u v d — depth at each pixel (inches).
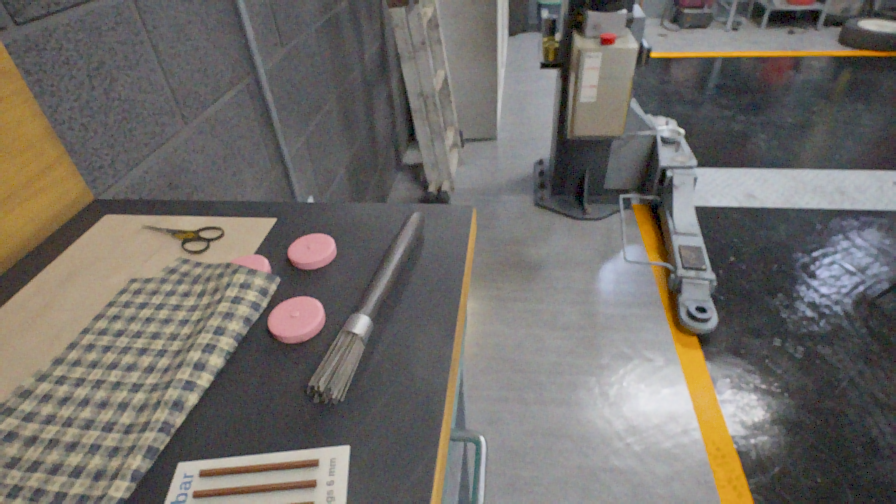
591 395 55.55
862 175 86.31
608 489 47.22
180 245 22.03
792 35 152.75
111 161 28.06
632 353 59.80
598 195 85.25
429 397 15.03
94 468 13.56
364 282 19.36
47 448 14.12
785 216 79.46
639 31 69.65
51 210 23.49
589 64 61.52
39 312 19.07
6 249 21.38
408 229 20.46
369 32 75.95
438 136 82.99
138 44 29.71
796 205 81.45
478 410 54.94
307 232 22.27
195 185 35.62
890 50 135.17
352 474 13.26
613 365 58.59
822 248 72.76
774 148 97.13
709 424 51.84
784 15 160.24
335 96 63.18
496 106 102.21
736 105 113.96
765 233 76.34
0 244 21.11
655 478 47.75
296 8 50.77
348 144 68.30
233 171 40.44
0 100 20.86
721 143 99.94
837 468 47.25
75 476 13.39
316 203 24.16
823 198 81.64
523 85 131.33
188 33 34.23
